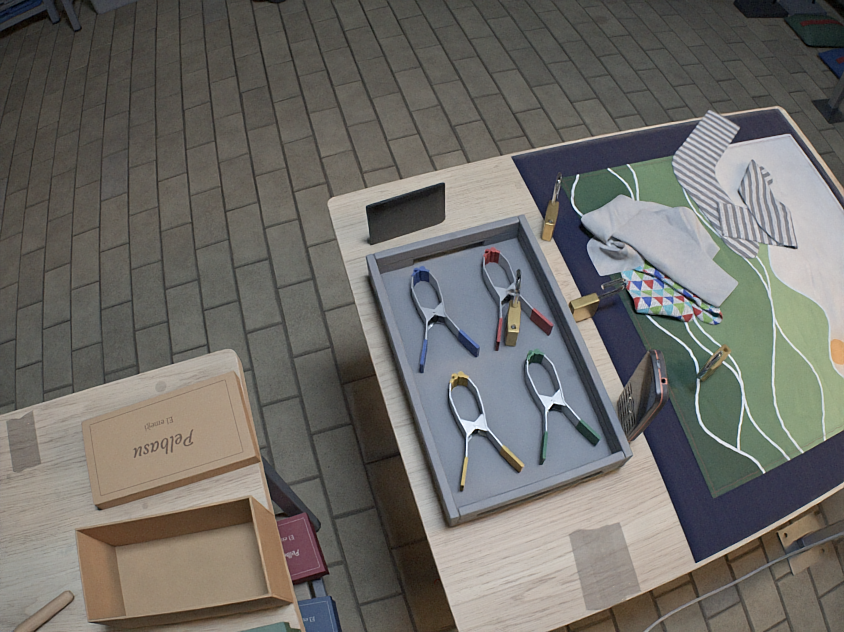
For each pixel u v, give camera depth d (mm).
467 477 664
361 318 775
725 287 752
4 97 2114
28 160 1912
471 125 1877
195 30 2194
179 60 2111
